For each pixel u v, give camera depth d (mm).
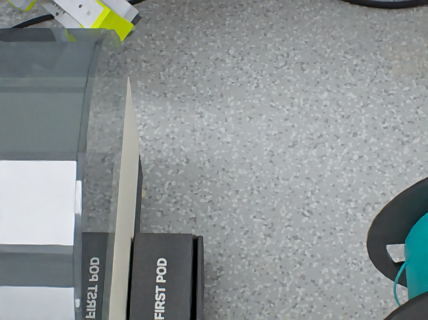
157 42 802
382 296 671
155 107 764
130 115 622
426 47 796
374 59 789
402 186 721
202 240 643
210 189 722
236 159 736
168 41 802
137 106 765
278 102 766
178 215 710
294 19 814
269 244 696
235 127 753
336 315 664
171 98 769
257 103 765
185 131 751
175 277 608
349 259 688
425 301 451
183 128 753
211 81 778
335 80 777
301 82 776
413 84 774
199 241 642
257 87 774
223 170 731
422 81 776
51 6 639
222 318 664
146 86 776
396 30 806
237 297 673
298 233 700
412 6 817
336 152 739
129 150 618
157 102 767
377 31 806
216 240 698
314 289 675
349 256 689
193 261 659
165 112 762
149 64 789
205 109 763
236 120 757
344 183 723
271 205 714
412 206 497
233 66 786
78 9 614
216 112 761
